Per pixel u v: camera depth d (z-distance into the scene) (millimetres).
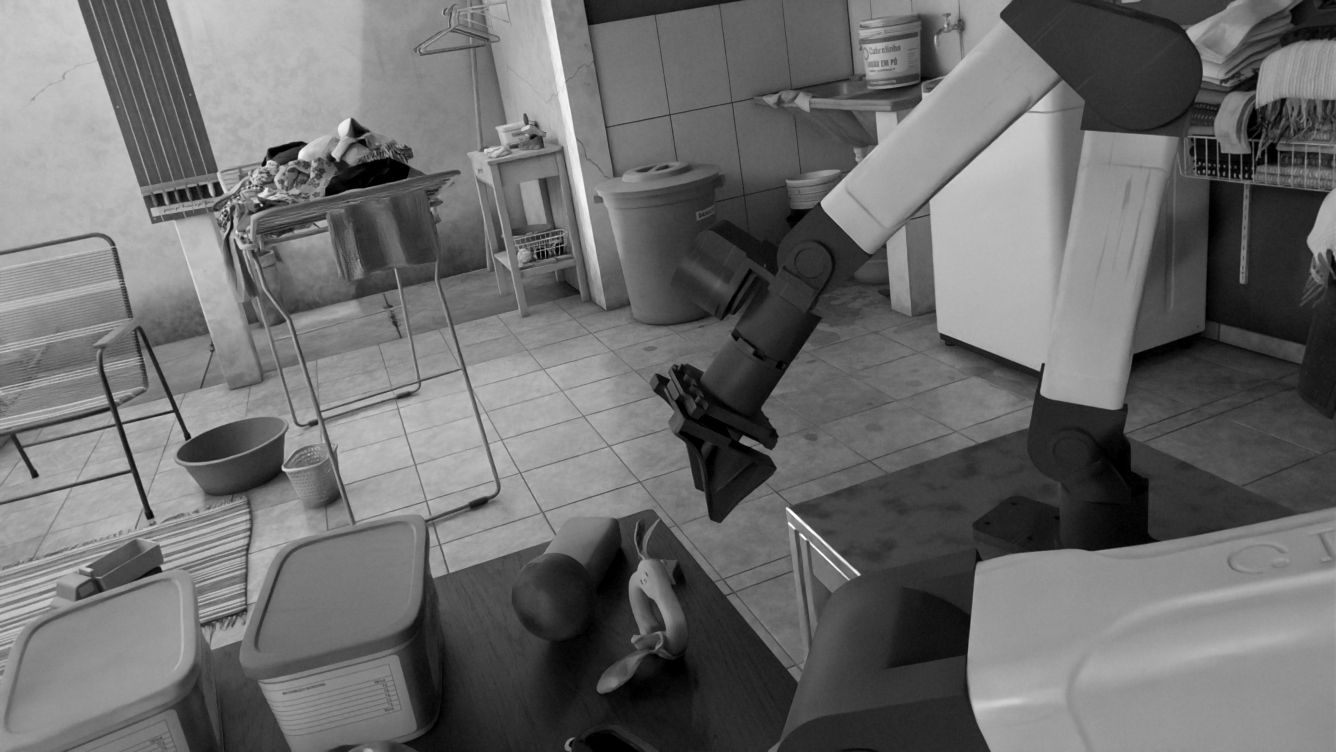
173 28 3780
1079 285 646
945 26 3770
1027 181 2741
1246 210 2812
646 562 733
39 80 4723
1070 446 674
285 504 2987
